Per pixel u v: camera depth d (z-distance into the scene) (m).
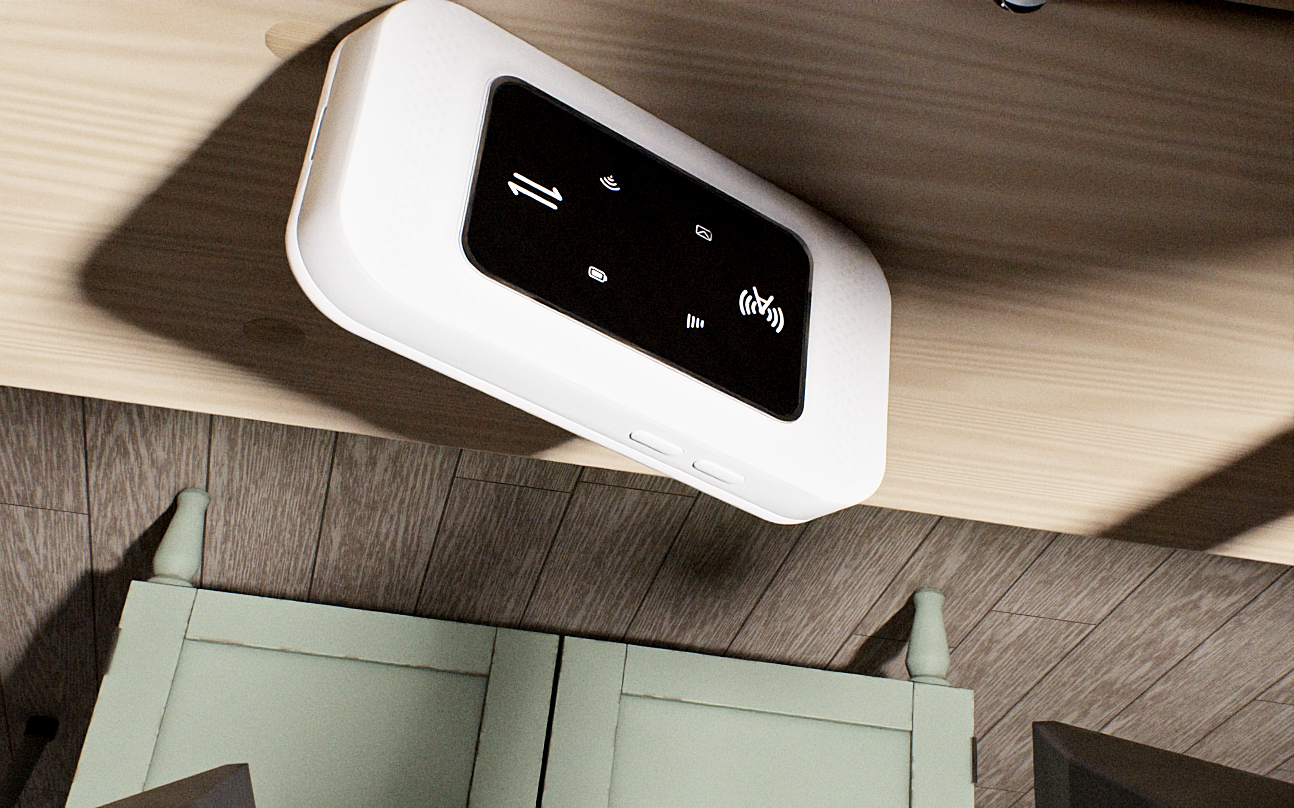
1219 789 0.126
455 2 0.304
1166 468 0.410
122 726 1.803
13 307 0.388
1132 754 0.139
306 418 0.418
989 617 2.116
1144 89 0.310
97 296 0.383
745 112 0.321
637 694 1.904
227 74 0.322
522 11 0.304
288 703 1.848
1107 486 0.419
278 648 1.870
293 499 1.996
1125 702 2.283
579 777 1.847
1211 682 2.217
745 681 1.930
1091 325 0.367
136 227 0.362
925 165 0.330
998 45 0.303
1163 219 0.338
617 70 0.314
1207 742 2.366
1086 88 0.310
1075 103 0.314
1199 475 0.412
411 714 1.862
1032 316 0.366
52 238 0.367
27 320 0.392
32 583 2.215
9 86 0.329
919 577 2.047
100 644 2.352
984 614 2.111
